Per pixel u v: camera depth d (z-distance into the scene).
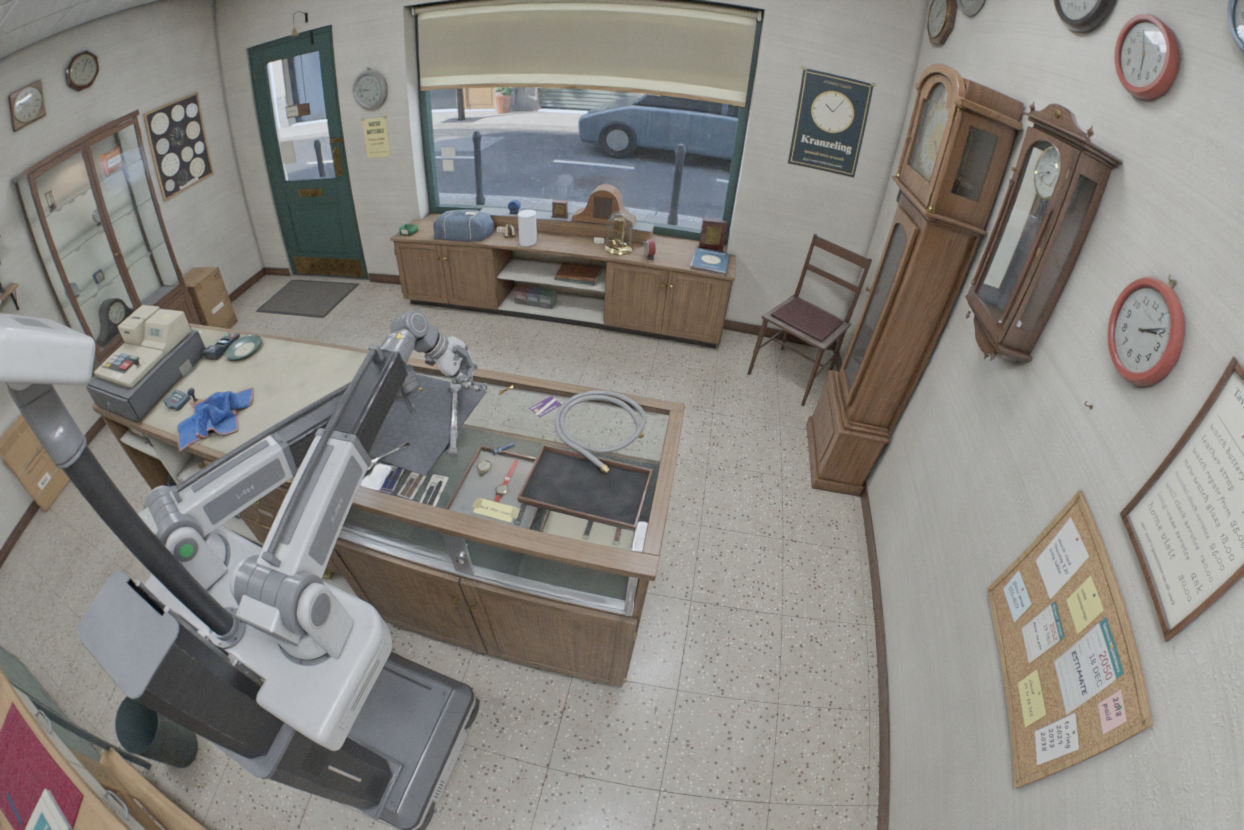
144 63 1.909
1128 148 0.710
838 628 1.973
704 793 1.485
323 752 0.879
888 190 2.598
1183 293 0.596
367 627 0.801
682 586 2.115
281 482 0.929
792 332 2.812
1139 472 0.724
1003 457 1.316
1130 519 0.725
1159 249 0.662
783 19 2.128
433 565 1.383
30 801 0.380
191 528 0.729
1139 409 0.745
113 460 2.285
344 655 0.755
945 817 1.017
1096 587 0.784
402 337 0.992
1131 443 0.763
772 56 2.292
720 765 1.562
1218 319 0.494
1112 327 0.820
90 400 2.331
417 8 2.420
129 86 1.882
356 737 1.311
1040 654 0.912
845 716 1.684
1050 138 0.909
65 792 0.465
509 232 3.137
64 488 2.049
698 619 2.003
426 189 3.387
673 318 3.244
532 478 1.307
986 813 0.859
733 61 2.453
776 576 2.163
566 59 2.616
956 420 1.660
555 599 1.340
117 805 0.589
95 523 1.936
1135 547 0.684
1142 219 0.708
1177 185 0.564
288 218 3.596
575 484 1.302
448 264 3.275
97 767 0.852
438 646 1.837
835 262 3.055
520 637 1.557
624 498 1.278
